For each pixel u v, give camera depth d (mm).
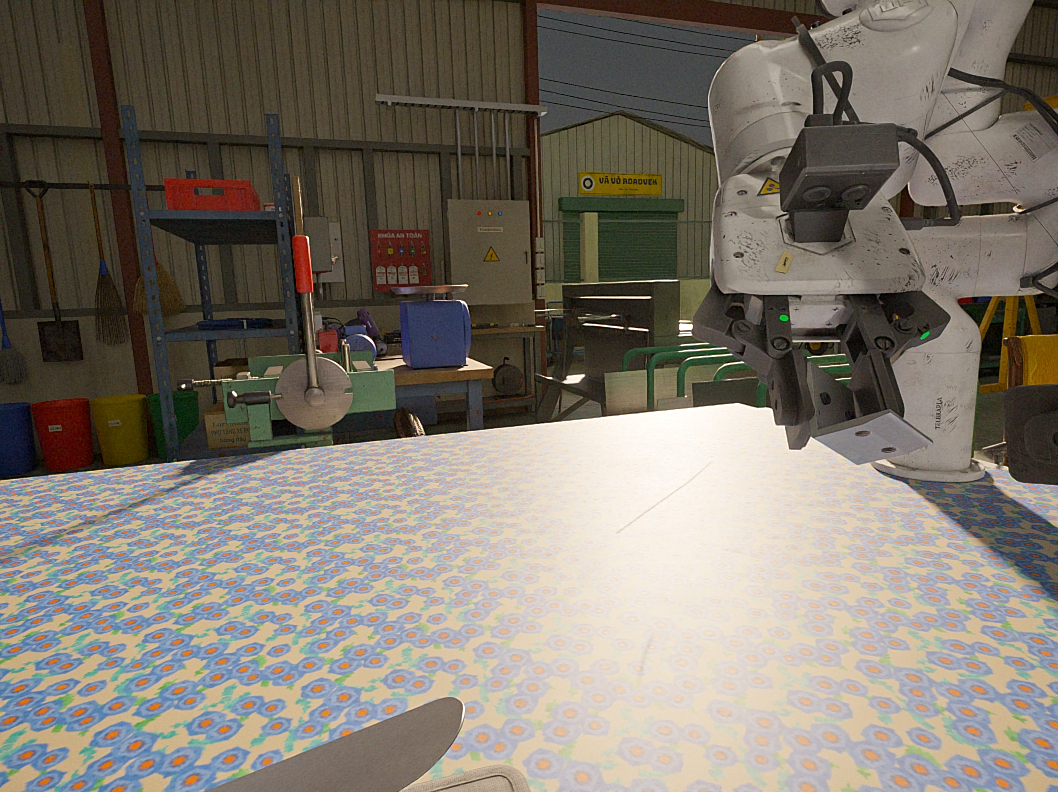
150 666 426
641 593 505
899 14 389
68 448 4223
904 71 392
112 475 900
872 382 293
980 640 426
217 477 872
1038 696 368
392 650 435
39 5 4283
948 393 750
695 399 2297
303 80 4873
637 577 533
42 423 4152
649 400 2820
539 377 4236
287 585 539
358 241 5176
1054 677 385
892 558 554
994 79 661
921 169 724
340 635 457
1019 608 465
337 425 2950
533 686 391
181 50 4596
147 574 570
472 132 5350
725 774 316
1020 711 356
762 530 625
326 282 4926
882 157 284
